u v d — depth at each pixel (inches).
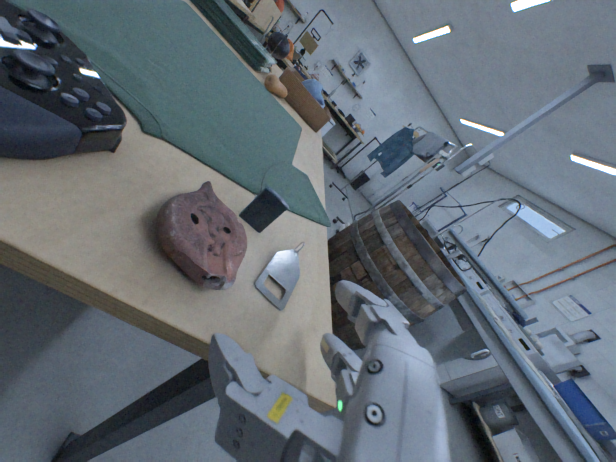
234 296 8.68
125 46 12.93
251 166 15.70
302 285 12.28
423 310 43.10
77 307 29.91
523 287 125.50
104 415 26.27
